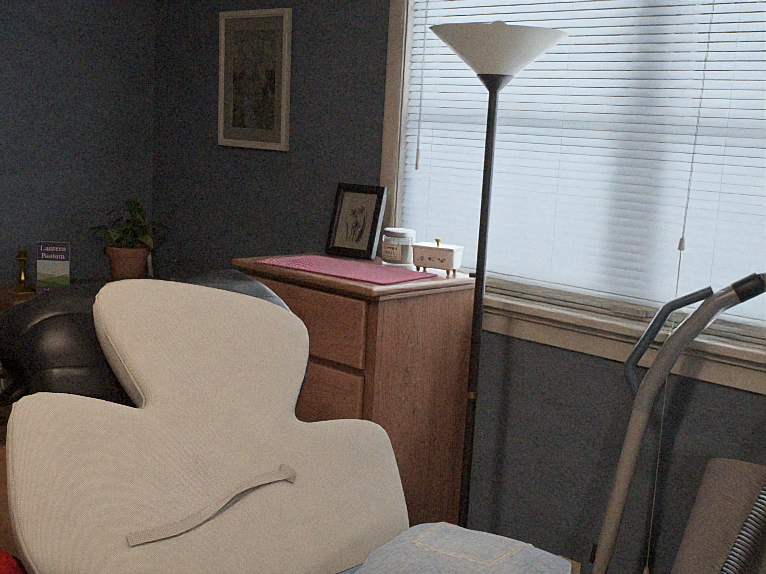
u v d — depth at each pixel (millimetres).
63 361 1358
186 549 1234
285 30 3145
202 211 3582
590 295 2481
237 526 1298
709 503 1998
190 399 1358
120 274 3485
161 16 3663
